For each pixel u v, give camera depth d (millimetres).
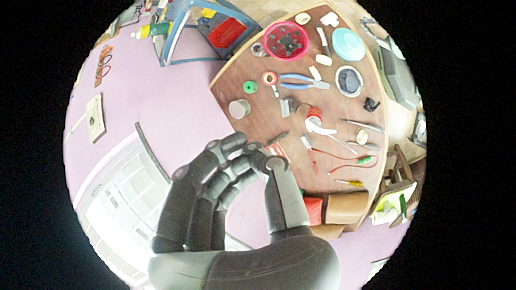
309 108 362
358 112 234
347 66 166
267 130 552
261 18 451
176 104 469
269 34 213
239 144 85
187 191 54
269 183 62
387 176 342
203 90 596
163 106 417
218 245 56
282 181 58
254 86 430
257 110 519
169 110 440
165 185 443
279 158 75
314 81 286
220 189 83
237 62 415
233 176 96
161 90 408
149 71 342
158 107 398
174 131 450
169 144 425
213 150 77
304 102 365
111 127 205
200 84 585
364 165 288
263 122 539
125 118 266
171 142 433
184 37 495
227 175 89
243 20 289
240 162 95
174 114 458
